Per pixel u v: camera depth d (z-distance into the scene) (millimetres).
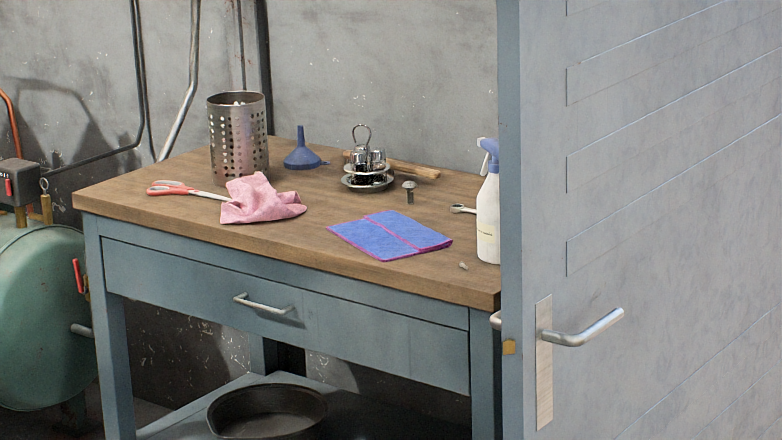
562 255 2038
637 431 2316
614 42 2058
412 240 2893
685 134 2285
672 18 2187
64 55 4064
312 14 3499
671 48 2196
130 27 3879
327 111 3554
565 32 1947
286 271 2958
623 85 2099
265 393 3589
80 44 4013
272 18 3577
